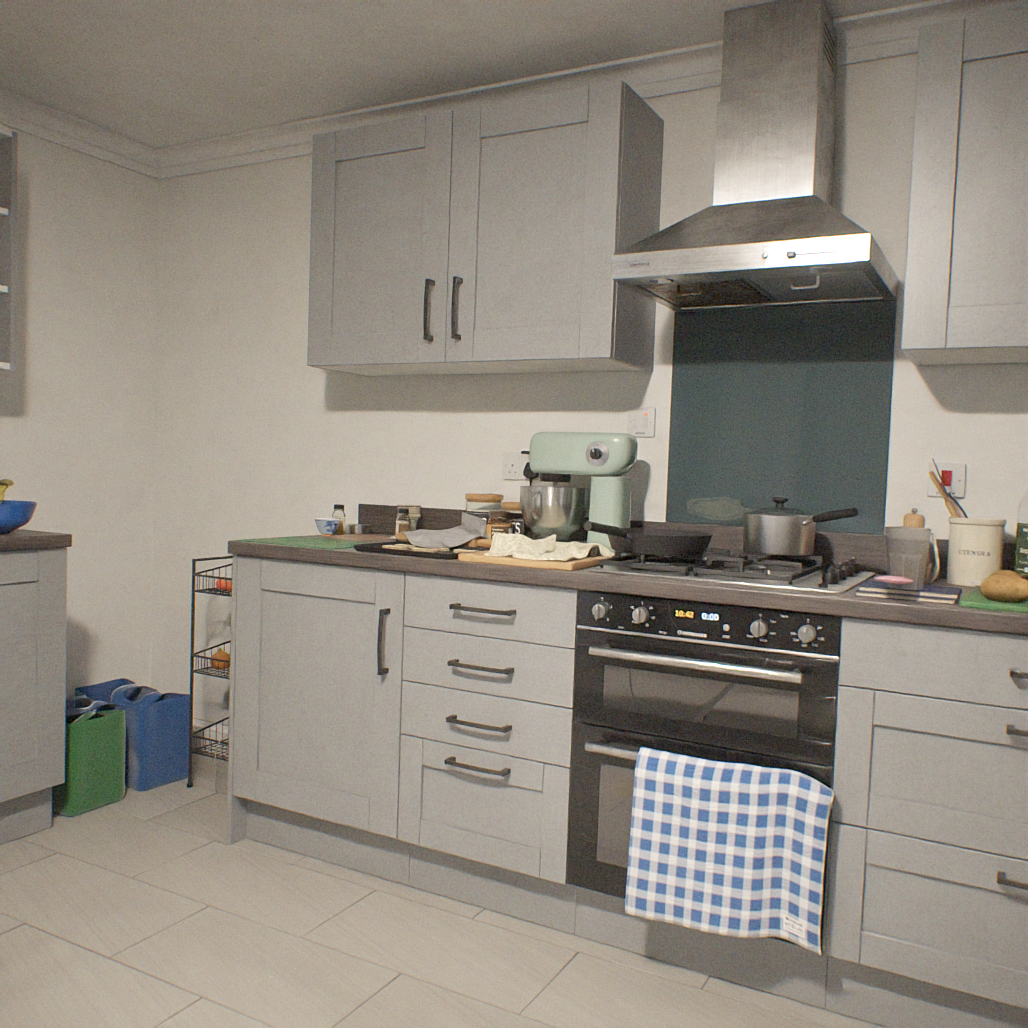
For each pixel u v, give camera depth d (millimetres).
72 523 3453
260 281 3463
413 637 2445
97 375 3510
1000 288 2031
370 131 2811
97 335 3501
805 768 1971
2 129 2811
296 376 3392
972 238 2055
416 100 3007
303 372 3376
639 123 2543
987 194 2038
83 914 2333
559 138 2525
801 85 2287
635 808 2073
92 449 3509
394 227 2791
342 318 2894
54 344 3350
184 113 3215
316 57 2733
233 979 2065
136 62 2812
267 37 2615
